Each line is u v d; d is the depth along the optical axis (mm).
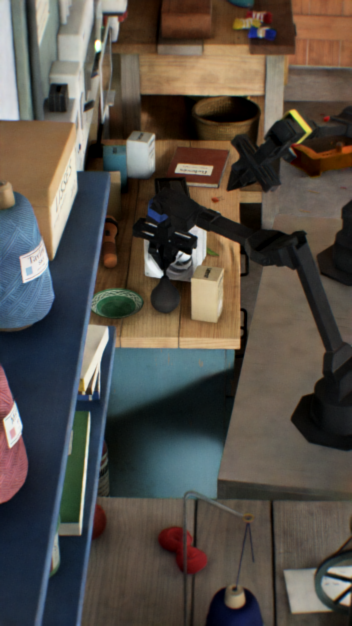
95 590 2455
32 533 1410
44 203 1808
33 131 1941
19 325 1694
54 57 3022
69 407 1587
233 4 4830
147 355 3241
